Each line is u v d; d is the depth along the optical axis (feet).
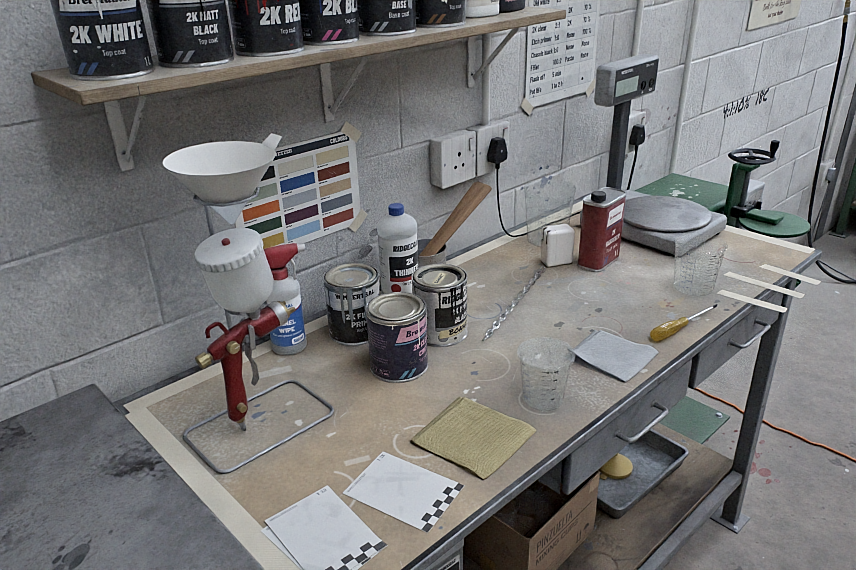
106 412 3.234
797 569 6.530
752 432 6.462
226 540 2.546
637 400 4.424
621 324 4.760
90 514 2.682
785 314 5.903
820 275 11.593
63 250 3.733
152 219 4.014
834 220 13.185
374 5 4.049
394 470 3.562
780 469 7.666
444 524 3.244
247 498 3.427
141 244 4.013
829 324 10.251
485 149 5.573
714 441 8.084
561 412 3.942
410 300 4.292
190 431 3.890
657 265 5.530
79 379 4.026
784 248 5.735
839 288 11.188
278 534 3.211
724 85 8.352
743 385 9.008
